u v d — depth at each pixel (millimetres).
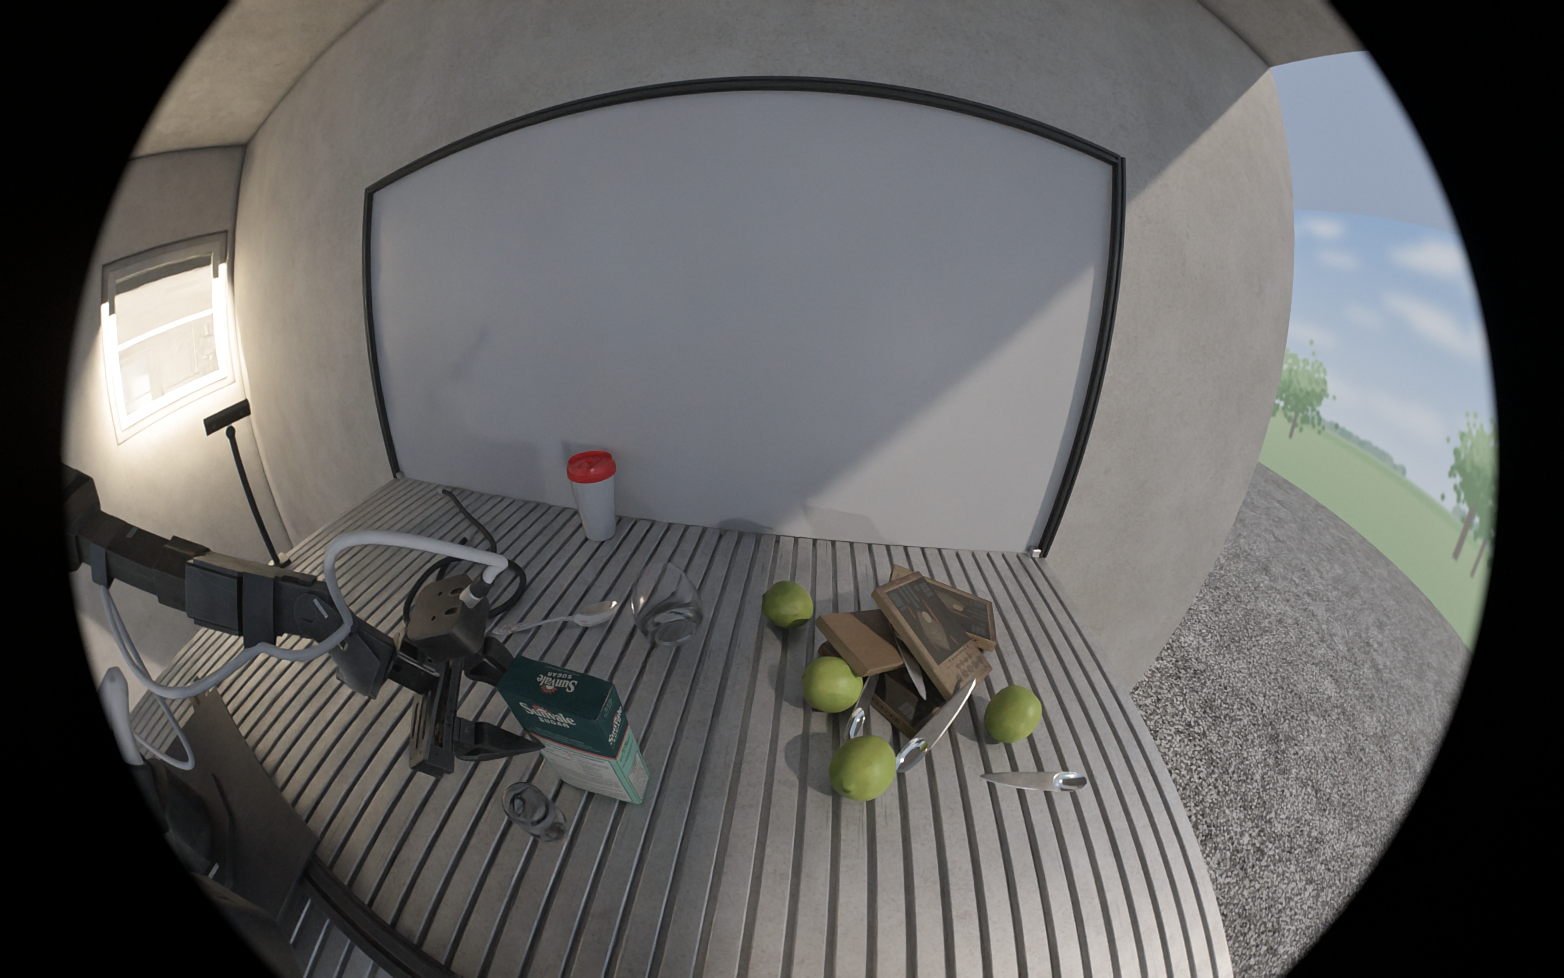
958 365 618
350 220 605
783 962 167
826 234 559
